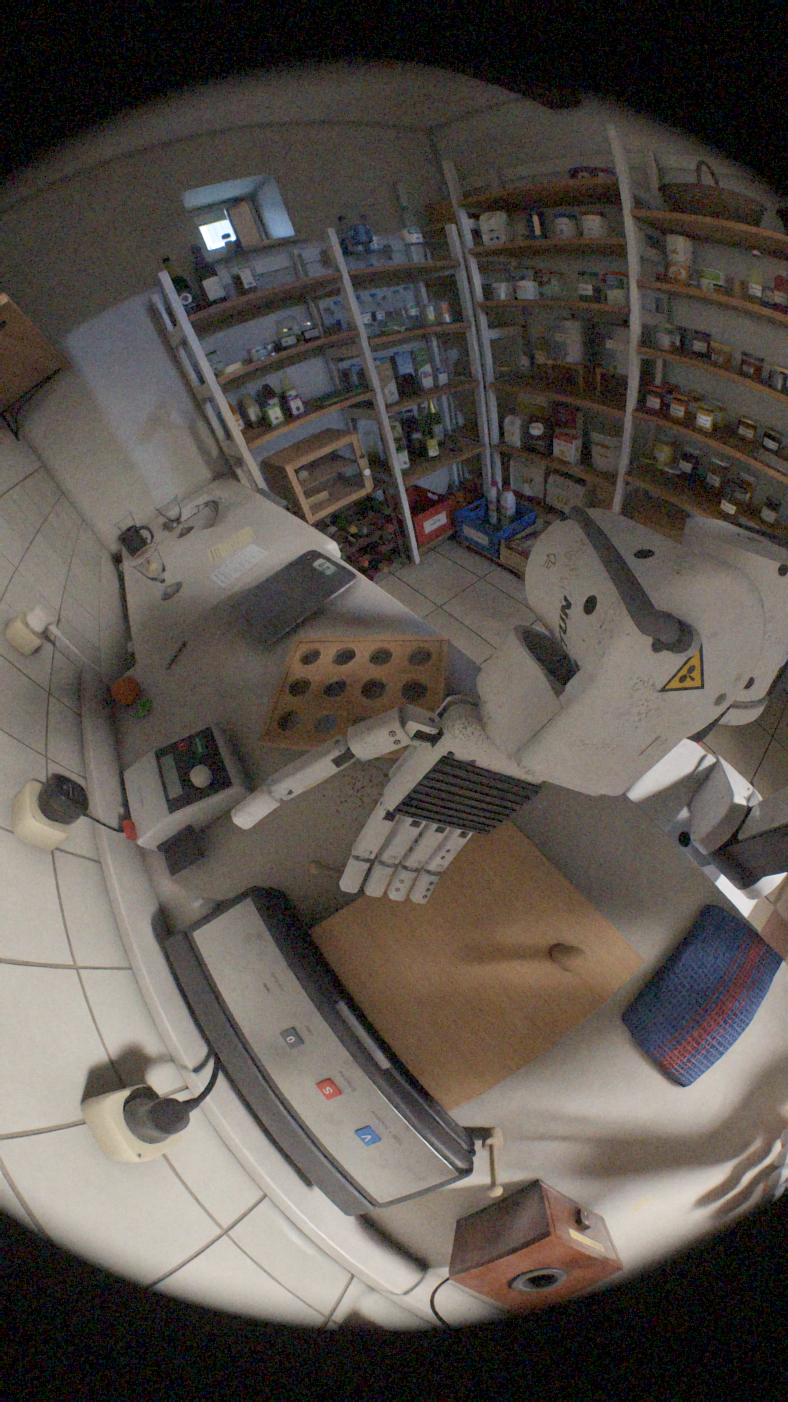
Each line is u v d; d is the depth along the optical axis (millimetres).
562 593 141
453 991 266
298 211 650
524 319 1206
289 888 391
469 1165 140
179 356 925
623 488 1284
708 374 759
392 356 1330
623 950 246
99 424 955
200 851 415
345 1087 203
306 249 814
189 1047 246
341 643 524
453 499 2080
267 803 203
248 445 1121
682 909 272
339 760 203
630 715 117
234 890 400
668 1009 208
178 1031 254
